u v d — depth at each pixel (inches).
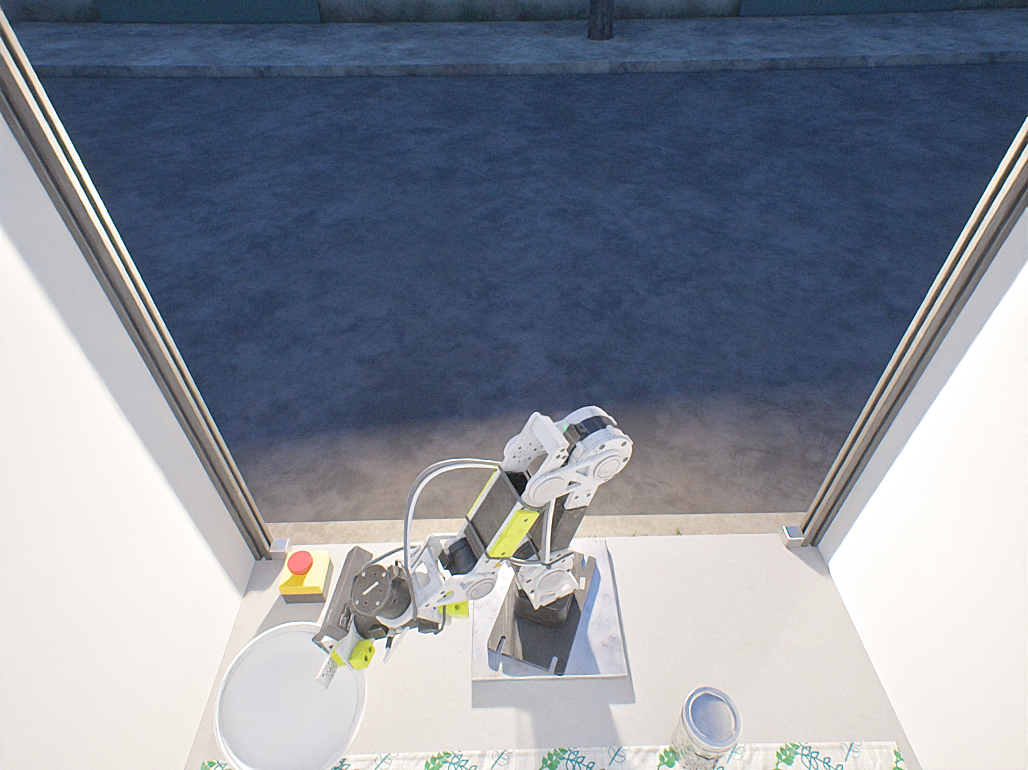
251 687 32.77
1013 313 26.15
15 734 22.10
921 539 32.19
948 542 30.25
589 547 42.35
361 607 29.10
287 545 42.15
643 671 36.60
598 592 39.84
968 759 29.49
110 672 27.16
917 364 31.48
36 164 23.20
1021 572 26.10
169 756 31.67
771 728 34.29
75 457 25.18
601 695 35.60
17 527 22.24
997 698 27.62
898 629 34.31
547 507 30.30
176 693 32.36
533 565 32.73
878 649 36.22
